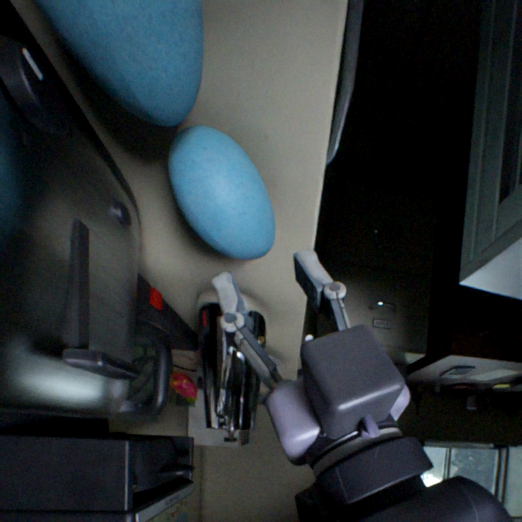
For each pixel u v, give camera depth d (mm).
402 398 81
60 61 117
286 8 99
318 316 1480
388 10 559
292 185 170
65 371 133
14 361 109
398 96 700
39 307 116
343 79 193
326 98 125
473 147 249
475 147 246
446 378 1280
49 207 116
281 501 1586
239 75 118
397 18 569
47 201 115
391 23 577
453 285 951
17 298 106
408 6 553
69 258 128
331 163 883
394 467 64
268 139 143
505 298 964
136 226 181
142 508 292
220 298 115
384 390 57
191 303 342
